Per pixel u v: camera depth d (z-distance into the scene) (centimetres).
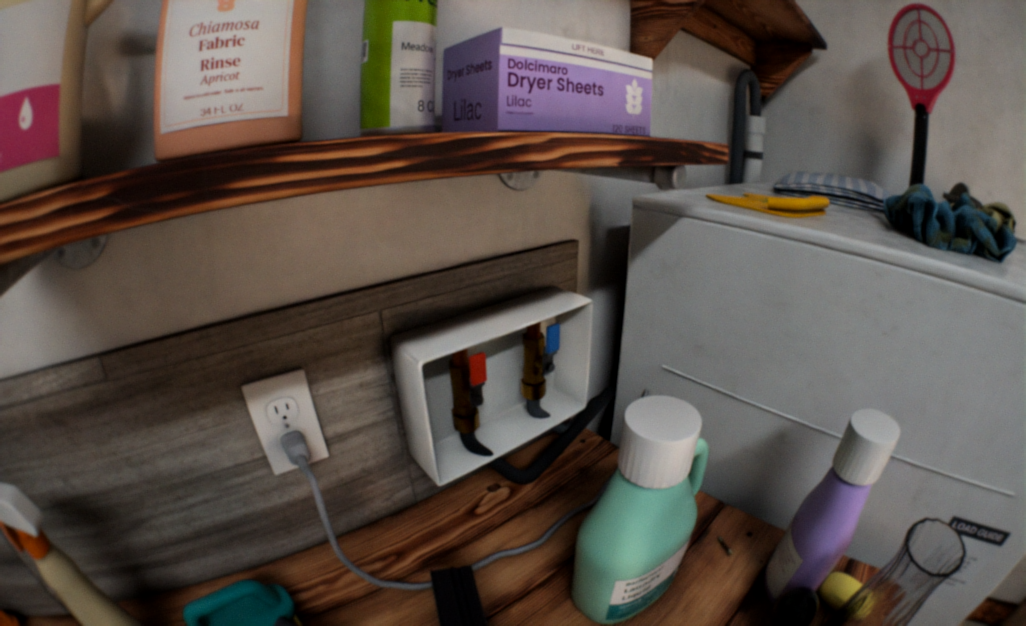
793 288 43.8
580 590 34.4
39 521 8.6
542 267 57.9
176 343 27.2
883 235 40.9
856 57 83.0
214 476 30.5
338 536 42.2
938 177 73.9
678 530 32.4
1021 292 23.2
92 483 19.2
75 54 10.1
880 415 29.7
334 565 37.6
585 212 63.1
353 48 34.7
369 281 42.0
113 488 21.2
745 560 40.2
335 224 38.1
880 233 41.9
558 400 61.4
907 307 33.9
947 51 51.7
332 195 37.2
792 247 43.1
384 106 26.9
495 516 49.4
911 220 43.7
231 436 31.9
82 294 20.0
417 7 25.6
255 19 16.3
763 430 48.7
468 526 47.3
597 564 31.2
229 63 16.1
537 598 37.3
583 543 32.8
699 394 55.5
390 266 43.4
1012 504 21.7
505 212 52.8
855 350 38.9
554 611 35.6
